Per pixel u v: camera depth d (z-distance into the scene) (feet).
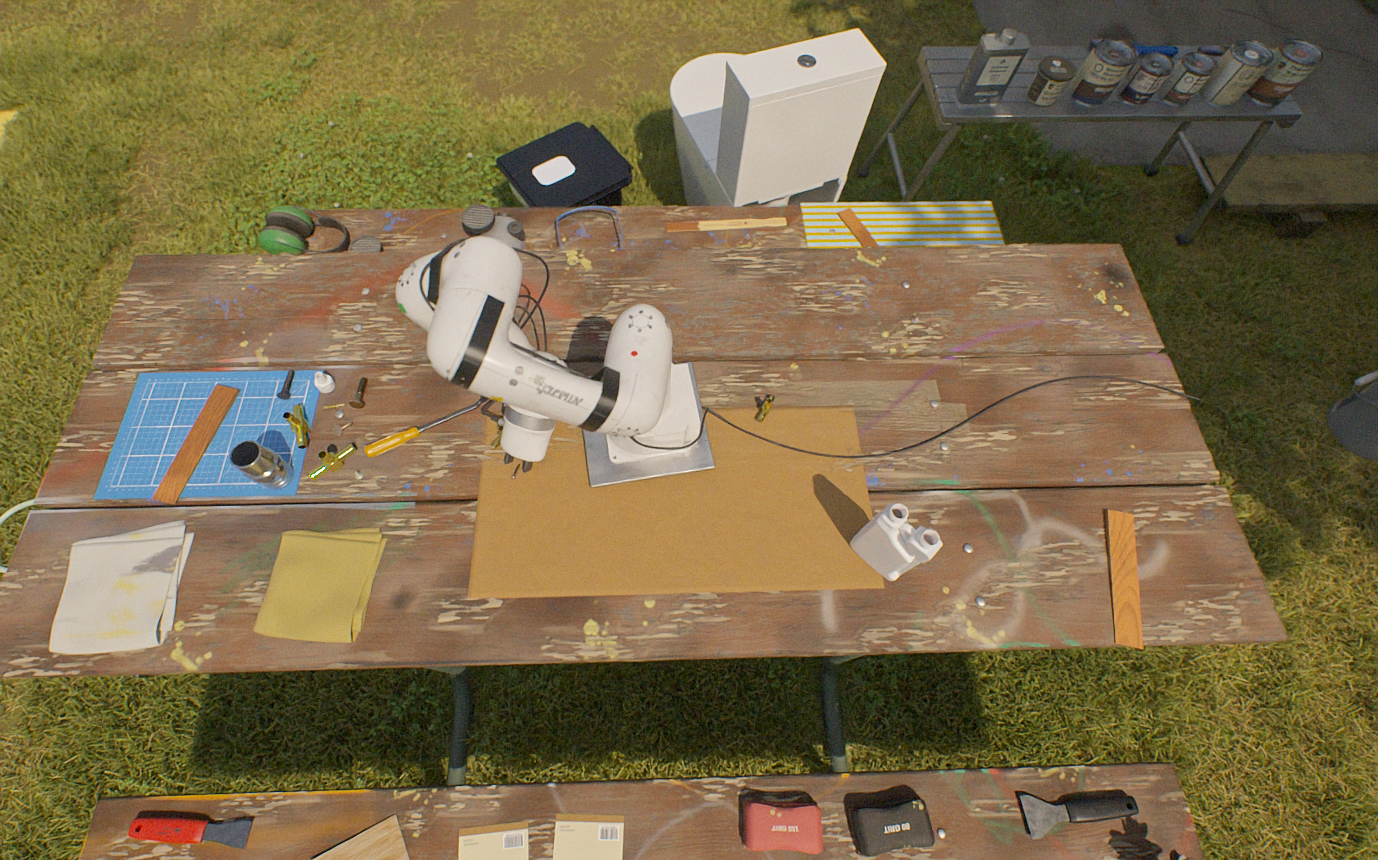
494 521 3.168
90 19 8.580
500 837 3.456
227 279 3.924
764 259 3.900
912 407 3.479
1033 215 7.264
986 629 2.984
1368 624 5.450
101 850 3.405
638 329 2.516
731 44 8.576
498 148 7.711
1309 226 7.100
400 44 8.437
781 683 5.186
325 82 8.163
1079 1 9.101
